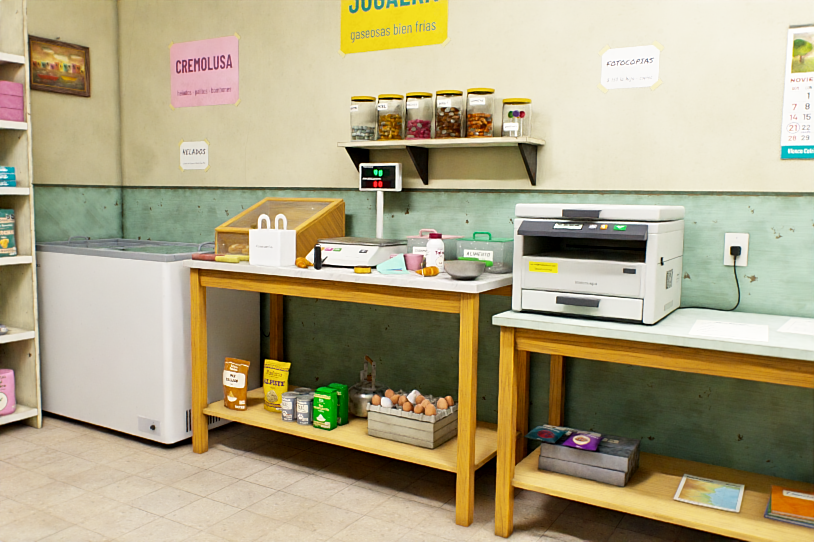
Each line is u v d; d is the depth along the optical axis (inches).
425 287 98.17
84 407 136.13
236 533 95.99
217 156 148.90
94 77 157.23
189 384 127.83
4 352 140.66
